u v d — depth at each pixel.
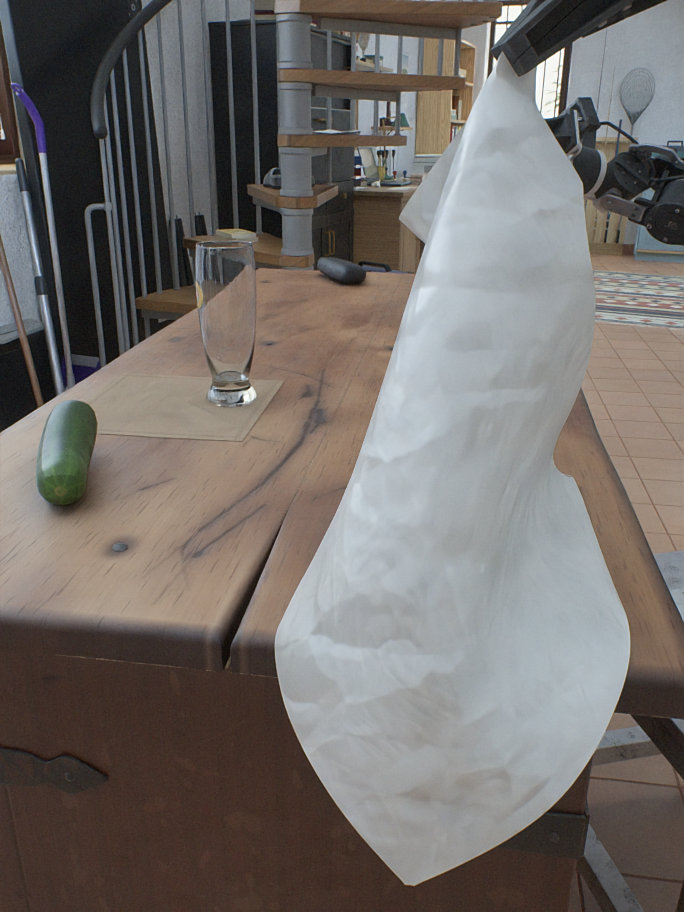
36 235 2.903
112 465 0.738
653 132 7.324
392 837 0.458
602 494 0.687
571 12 0.383
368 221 4.823
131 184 3.254
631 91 7.273
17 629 0.508
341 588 0.436
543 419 0.432
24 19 2.638
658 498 2.523
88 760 0.616
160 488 0.692
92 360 2.896
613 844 1.289
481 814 0.442
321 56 4.055
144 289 3.293
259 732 0.581
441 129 7.043
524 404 0.409
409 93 6.837
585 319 0.426
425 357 0.402
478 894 0.607
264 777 0.596
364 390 0.961
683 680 0.454
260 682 0.564
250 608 0.519
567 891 0.593
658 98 7.217
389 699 0.421
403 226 4.826
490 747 0.425
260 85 3.764
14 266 2.822
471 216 0.396
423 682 0.411
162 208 3.473
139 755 0.606
